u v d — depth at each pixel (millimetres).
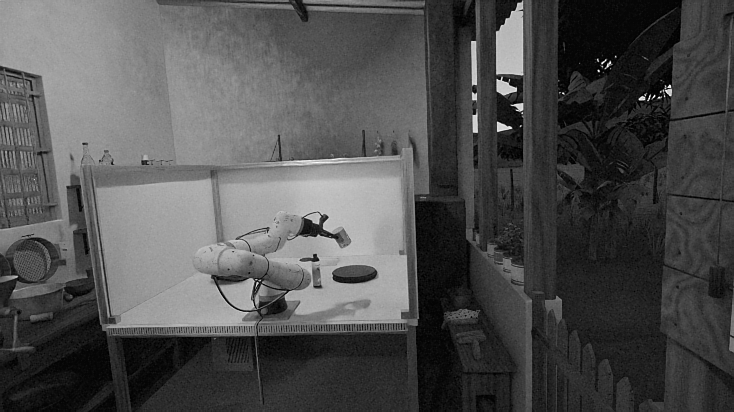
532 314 1825
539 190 1762
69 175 2658
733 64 674
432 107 3365
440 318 3553
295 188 3052
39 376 2203
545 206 1769
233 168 3029
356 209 3036
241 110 3849
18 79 2382
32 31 2427
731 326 700
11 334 1674
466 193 3791
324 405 2049
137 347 2849
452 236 3128
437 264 3168
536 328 1779
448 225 3123
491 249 2654
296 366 2471
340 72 3735
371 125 3776
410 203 1697
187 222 2689
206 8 3751
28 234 2345
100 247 1862
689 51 772
